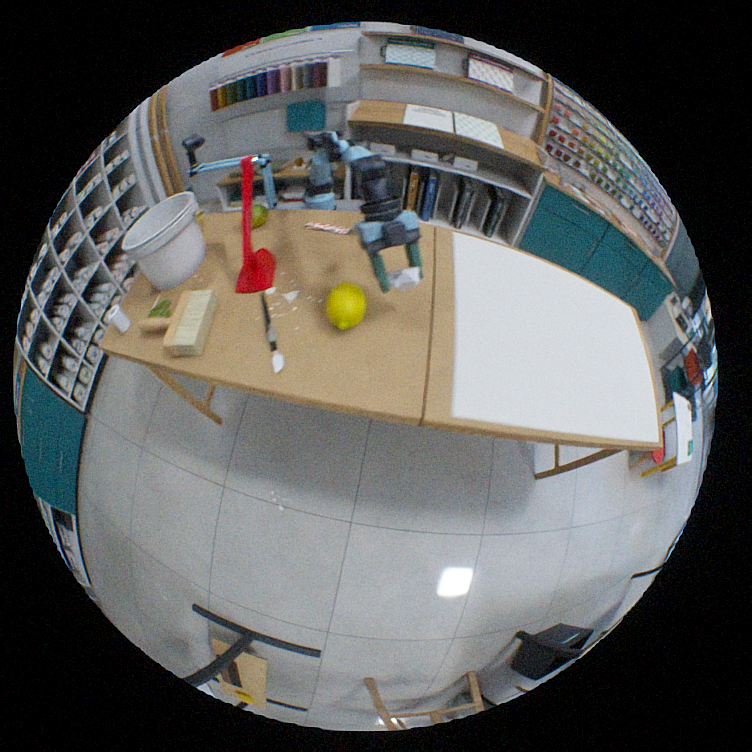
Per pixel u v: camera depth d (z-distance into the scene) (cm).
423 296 60.0
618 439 46.6
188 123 115.4
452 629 86.1
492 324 57.8
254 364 52.1
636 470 115.2
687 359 101.6
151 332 55.0
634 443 45.8
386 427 129.8
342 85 104.8
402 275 47.6
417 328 56.4
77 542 65.8
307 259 64.0
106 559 78.0
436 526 110.9
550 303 62.2
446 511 113.8
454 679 66.0
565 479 117.9
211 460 119.0
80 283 90.3
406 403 49.8
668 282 109.0
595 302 65.1
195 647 65.3
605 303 65.7
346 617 90.7
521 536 106.7
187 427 124.9
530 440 50.4
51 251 44.2
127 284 142.4
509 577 97.3
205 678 22.2
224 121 119.7
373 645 83.0
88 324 117.4
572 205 119.2
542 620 79.9
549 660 37.9
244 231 50.6
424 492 117.6
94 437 114.7
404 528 110.7
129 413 124.9
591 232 129.3
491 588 95.5
